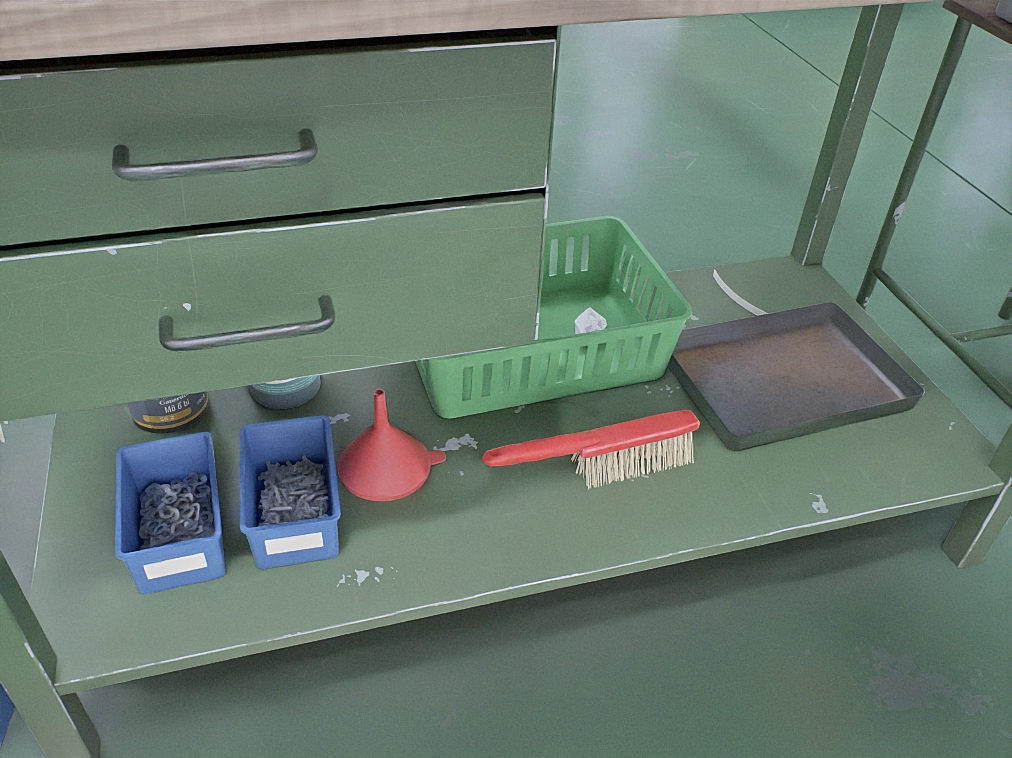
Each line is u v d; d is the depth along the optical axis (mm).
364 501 1076
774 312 1339
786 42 2758
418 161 652
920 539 1282
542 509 1076
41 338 661
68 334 665
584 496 1095
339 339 736
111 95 565
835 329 1365
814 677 1109
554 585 1007
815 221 1447
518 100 643
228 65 572
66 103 560
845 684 1104
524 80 634
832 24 2896
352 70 596
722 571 1227
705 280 1458
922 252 1867
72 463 1105
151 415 1125
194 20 508
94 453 1119
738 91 2462
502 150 665
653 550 1036
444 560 1014
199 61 568
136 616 944
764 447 1171
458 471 1118
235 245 655
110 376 698
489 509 1073
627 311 1361
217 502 969
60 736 929
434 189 670
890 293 1749
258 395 1183
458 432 1171
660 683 1095
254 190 632
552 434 1174
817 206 1434
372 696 1068
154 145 592
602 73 2522
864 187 2072
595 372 1268
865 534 1286
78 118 568
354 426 1172
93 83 557
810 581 1219
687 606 1182
